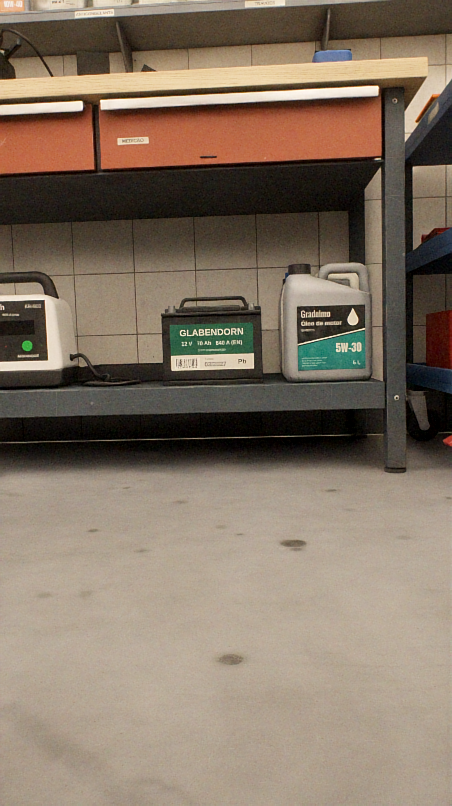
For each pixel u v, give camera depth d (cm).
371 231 198.2
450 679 56.6
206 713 52.6
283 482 138.1
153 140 139.6
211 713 52.6
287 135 138.1
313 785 43.7
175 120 139.0
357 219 189.9
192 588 79.7
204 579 82.6
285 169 142.8
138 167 140.5
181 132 139.2
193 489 134.1
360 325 146.4
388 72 131.8
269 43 194.0
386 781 43.8
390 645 63.3
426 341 184.5
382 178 141.3
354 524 105.1
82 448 193.4
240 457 170.0
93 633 67.9
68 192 157.8
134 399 146.7
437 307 199.3
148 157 140.0
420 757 46.2
